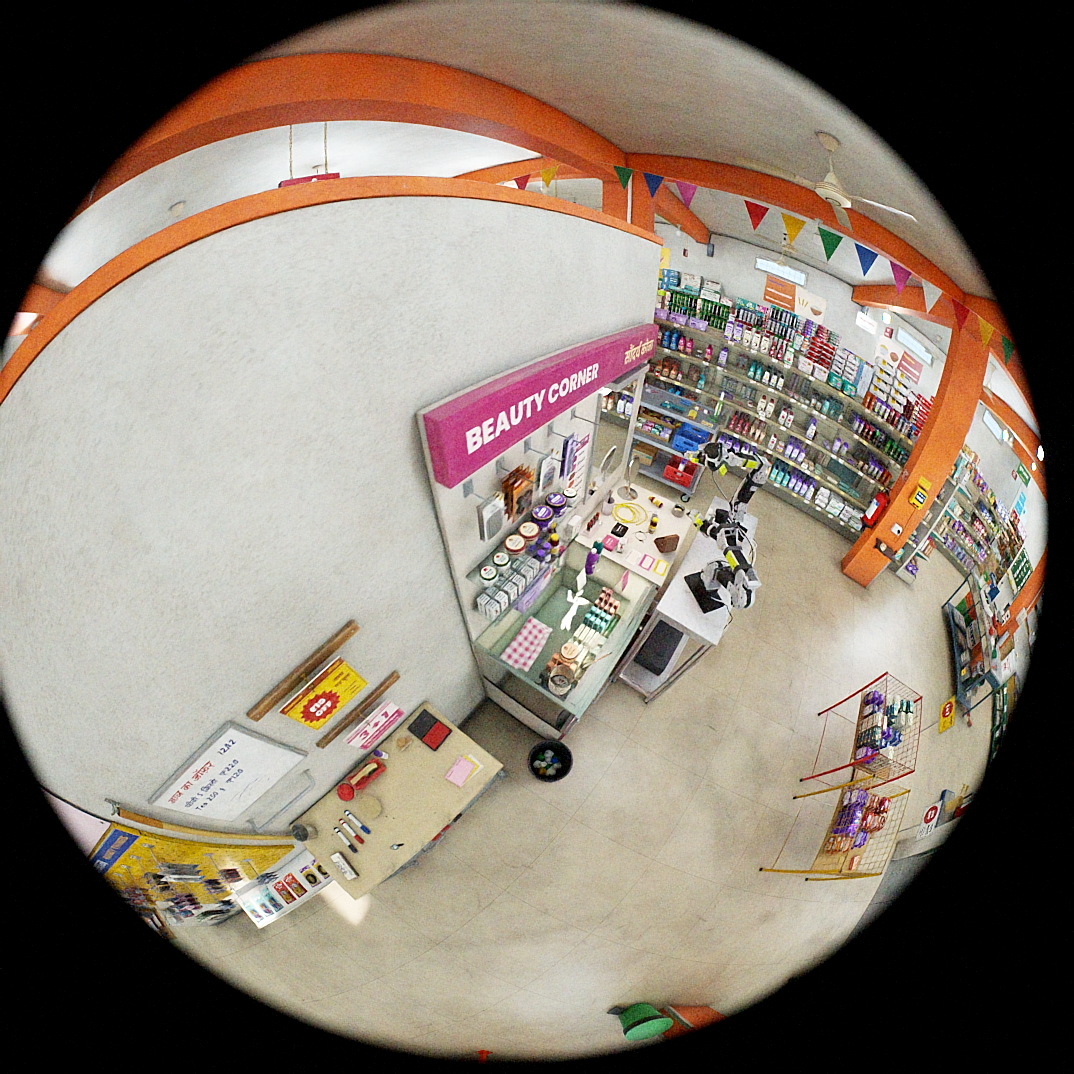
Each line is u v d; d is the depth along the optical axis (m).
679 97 0.431
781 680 1.776
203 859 0.333
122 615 0.241
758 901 0.624
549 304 0.743
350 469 0.539
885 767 0.611
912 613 1.785
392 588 0.771
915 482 1.361
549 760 1.531
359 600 0.693
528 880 1.096
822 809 0.952
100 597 0.202
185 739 0.361
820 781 1.059
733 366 2.790
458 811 0.882
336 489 0.532
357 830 0.785
